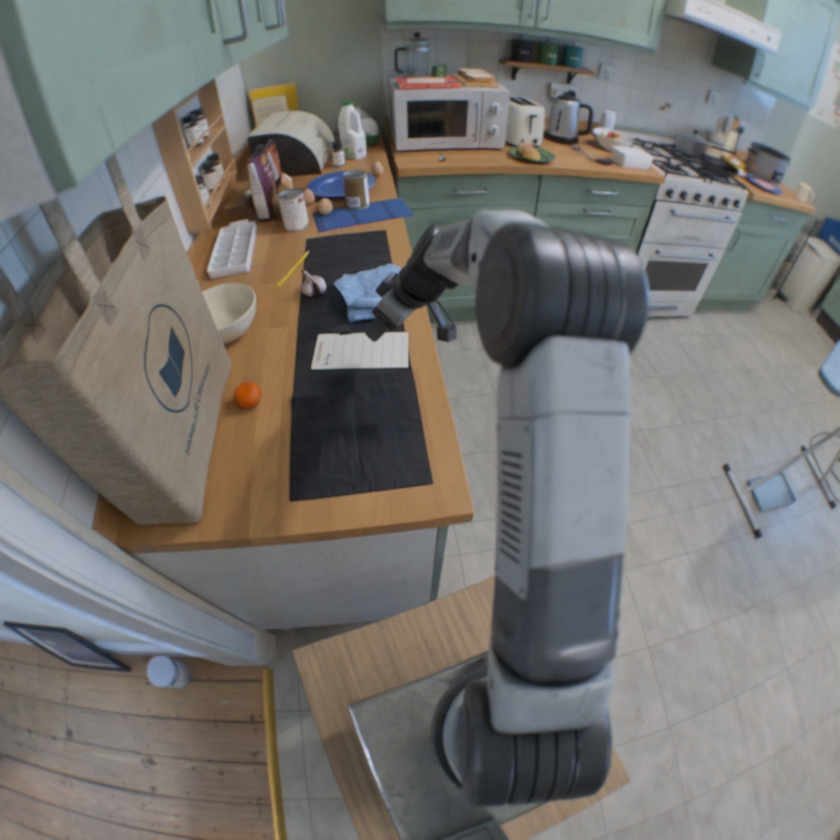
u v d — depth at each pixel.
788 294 2.482
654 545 1.518
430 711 0.441
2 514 0.372
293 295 0.982
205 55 0.373
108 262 0.569
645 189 1.634
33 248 0.451
